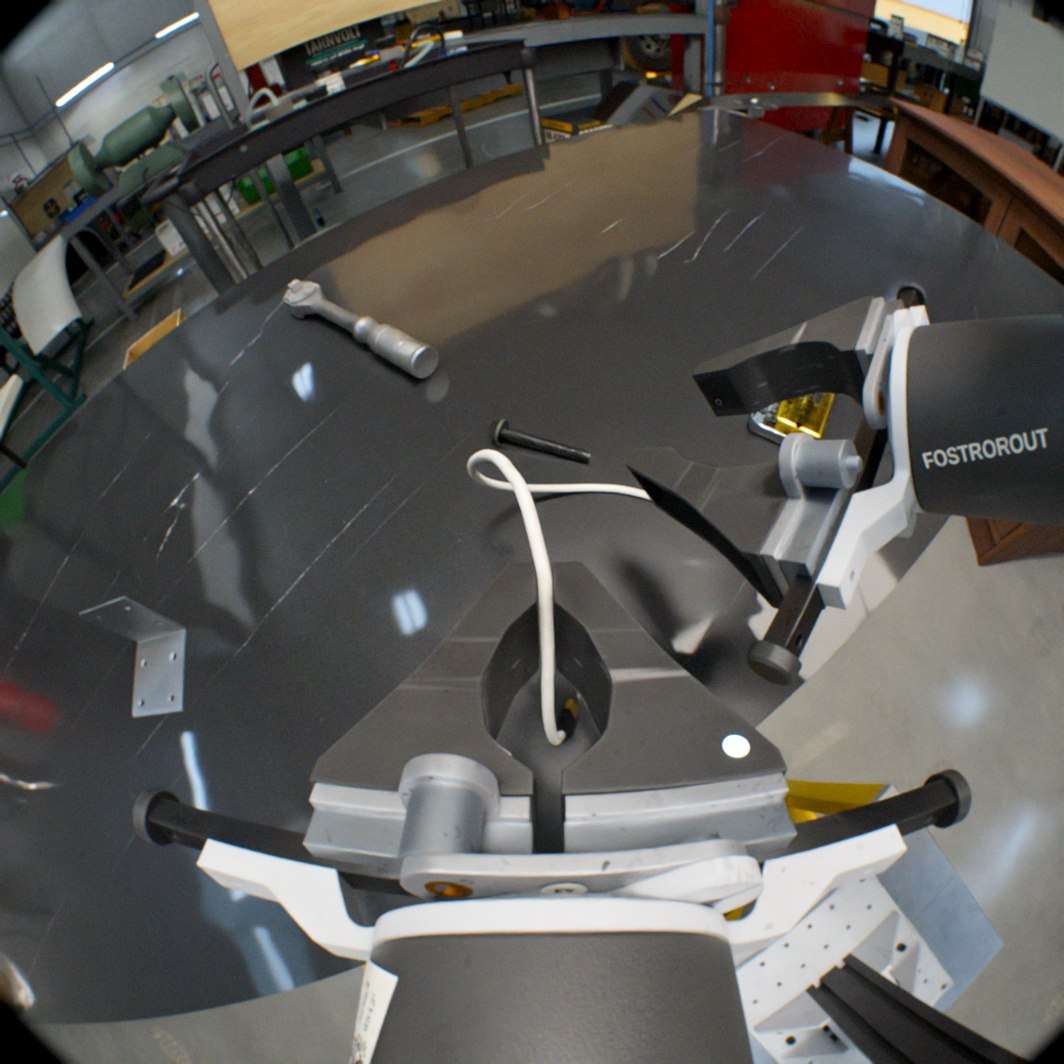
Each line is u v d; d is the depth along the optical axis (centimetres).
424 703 9.1
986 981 40.5
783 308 34.4
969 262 37.4
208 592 28.3
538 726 22.0
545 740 21.6
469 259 43.3
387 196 235.3
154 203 54.7
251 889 6.1
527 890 5.2
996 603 83.9
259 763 22.3
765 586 11.6
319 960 16.5
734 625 23.1
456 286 41.0
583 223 44.5
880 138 215.1
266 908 18.0
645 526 26.5
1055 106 121.4
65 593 30.7
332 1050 54.9
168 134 159.4
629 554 25.8
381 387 35.2
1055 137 143.3
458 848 5.5
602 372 32.7
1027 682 73.0
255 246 239.4
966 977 22.3
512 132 274.1
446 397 33.5
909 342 9.5
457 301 39.6
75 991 12.1
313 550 28.7
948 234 40.7
